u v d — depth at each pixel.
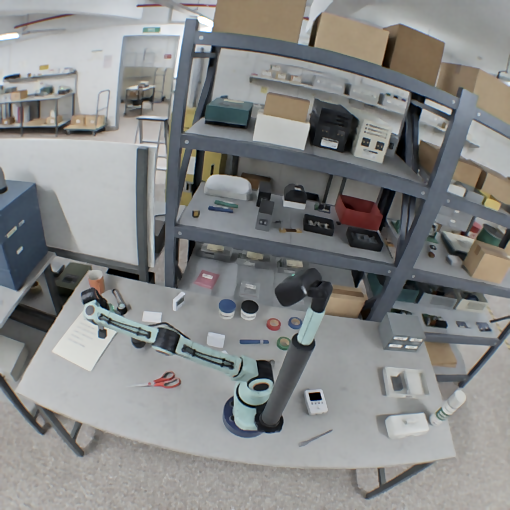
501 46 2.524
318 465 0.946
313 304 0.604
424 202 1.350
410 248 1.492
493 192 1.539
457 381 2.167
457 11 2.186
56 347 1.106
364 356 1.406
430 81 1.164
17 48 4.781
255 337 1.405
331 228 1.752
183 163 1.545
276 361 1.315
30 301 1.909
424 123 3.430
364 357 1.401
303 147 1.321
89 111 5.935
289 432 1.048
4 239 1.037
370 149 1.399
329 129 1.369
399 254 1.555
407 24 3.772
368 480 1.548
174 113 1.199
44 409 1.004
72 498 1.117
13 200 1.058
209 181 1.813
